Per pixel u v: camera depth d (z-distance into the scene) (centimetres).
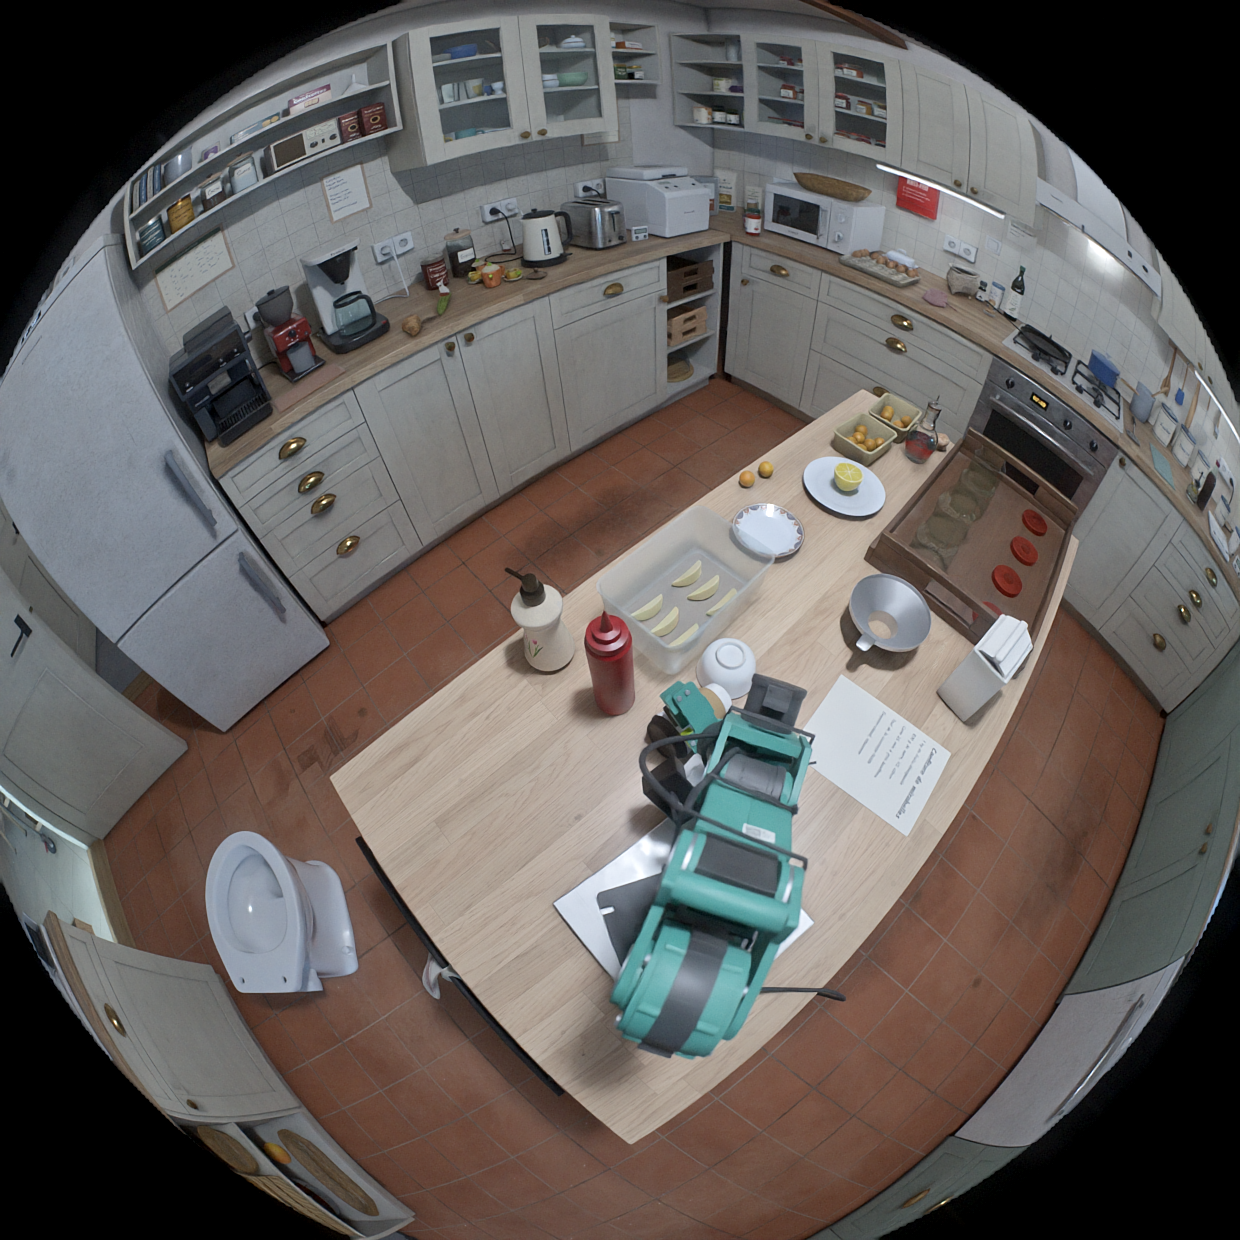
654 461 234.2
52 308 33.5
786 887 26.7
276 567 164.5
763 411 253.4
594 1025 50.5
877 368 188.3
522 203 176.4
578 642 79.1
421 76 81.2
